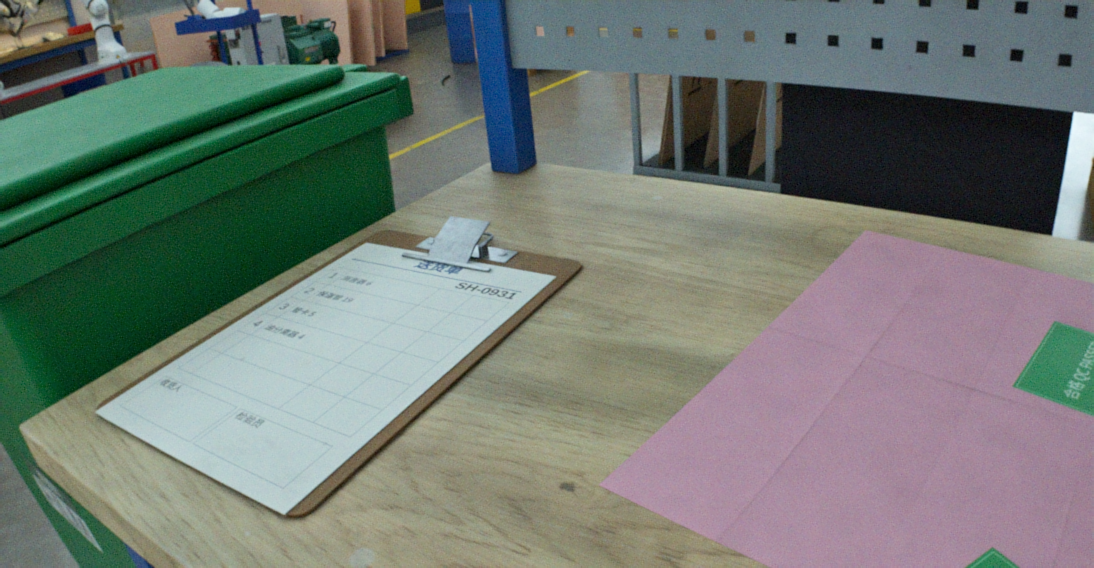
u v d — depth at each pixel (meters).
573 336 0.535
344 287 0.629
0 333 0.560
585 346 0.522
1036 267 0.559
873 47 0.819
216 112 0.683
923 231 0.635
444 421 0.459
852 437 0.408
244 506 0.401
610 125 3.900
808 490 0.376
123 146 0.610
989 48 0.546
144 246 0.618
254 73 0.826
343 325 0.570
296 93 0.760
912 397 0.433
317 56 4.184
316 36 4.200
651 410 0.451
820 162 0.916
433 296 0.600
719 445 0.416
